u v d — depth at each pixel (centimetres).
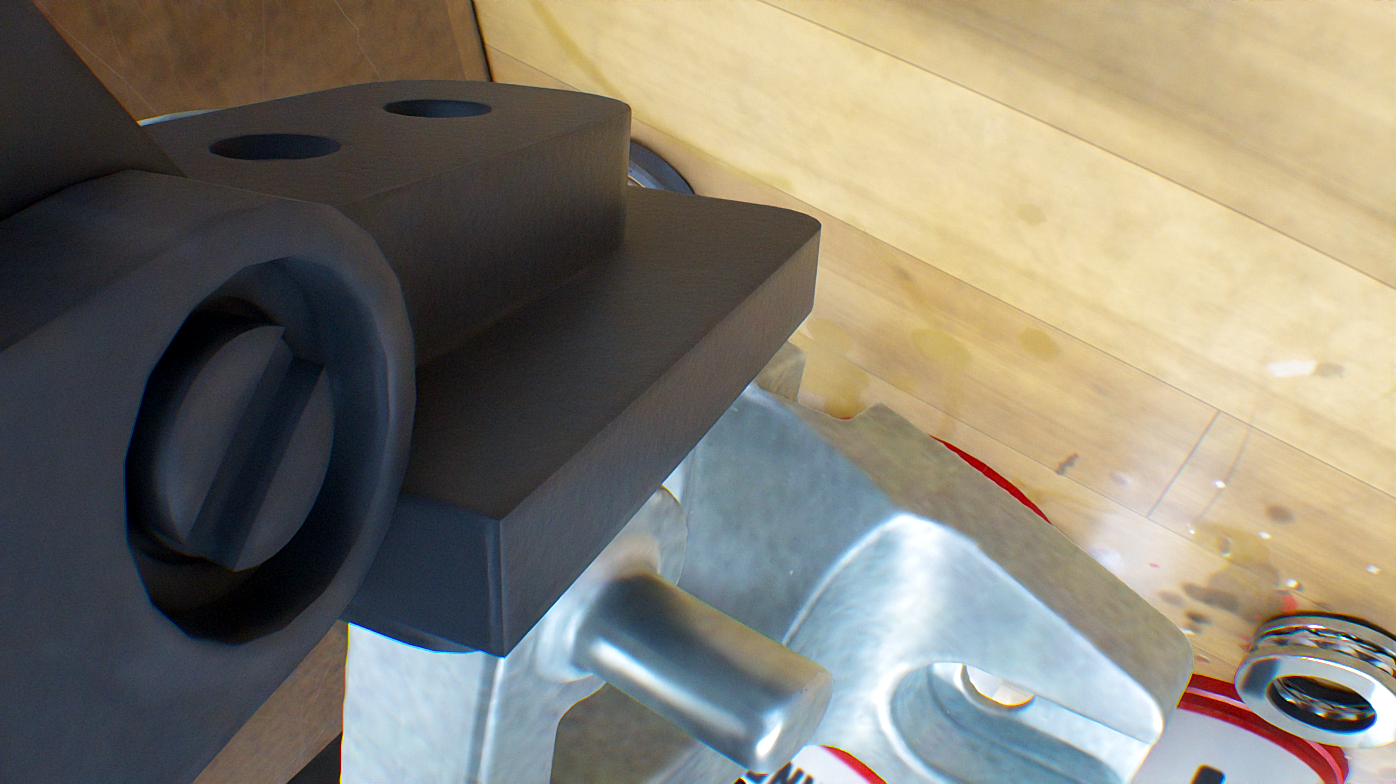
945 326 20.3
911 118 17.3
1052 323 18.3
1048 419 20.2
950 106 16.6
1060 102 15.2
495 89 5.9
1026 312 18.6
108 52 15.8
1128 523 20.8
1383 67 11.5
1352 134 12.4
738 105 19.8
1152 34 13.5
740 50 18.8
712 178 21.8
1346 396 15.0
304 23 19.2
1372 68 11.6
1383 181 12.4
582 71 22.2
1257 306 15.1
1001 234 17.7
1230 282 15.2
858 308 21.7
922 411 22.7
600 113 5.3
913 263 19.7
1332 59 11.9
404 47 21.7
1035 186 16.5
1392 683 17.0
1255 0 12.2
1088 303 17.5
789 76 18.4
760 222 6.3
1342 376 14.8
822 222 20.5
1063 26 14.3
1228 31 12.7
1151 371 17.5
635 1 19.6
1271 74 12.6
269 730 26.8
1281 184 13.6
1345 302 14.0
